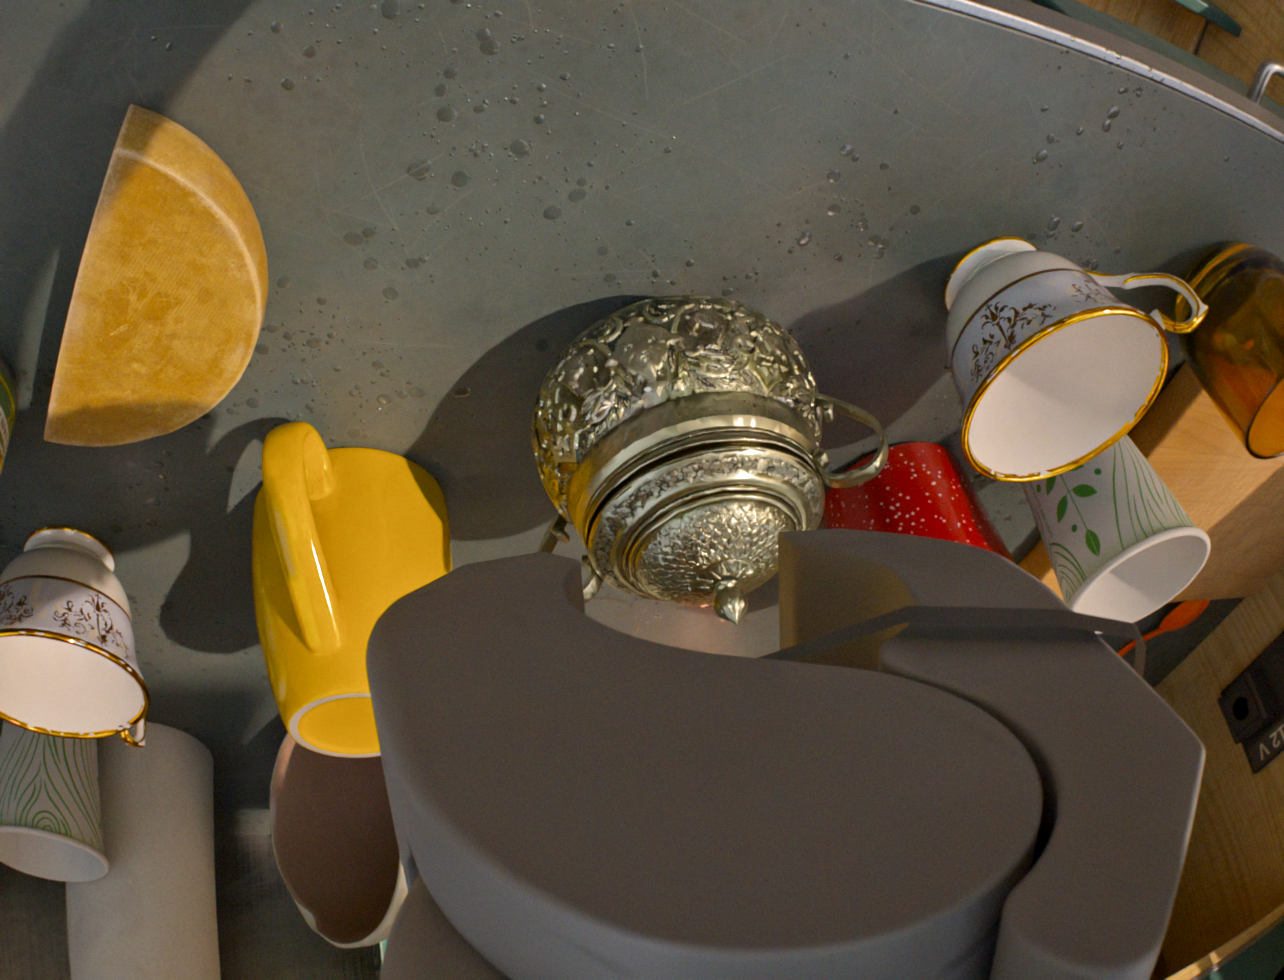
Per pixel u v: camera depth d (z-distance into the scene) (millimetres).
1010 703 80
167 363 320
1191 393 466
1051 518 433
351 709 365
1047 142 350
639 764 76
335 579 369
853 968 53
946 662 89
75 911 468
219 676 525
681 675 92
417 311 362
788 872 61
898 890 57
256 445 397
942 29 307
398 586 377
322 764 575
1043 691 81
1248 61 692
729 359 333
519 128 312
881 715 81
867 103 327
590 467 337
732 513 321
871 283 394
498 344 382
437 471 431
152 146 262
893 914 55
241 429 389
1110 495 408
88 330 299
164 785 532
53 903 614
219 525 430
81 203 294
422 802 74
